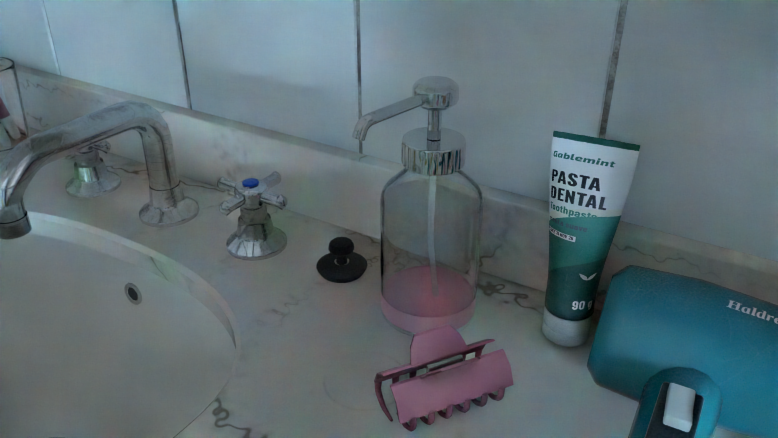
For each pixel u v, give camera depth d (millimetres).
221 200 671
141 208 645
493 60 501
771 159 432
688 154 457
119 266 633
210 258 583
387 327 504
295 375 461
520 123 511
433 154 435
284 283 552
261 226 580
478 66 509
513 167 530
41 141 510
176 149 700
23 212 509
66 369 690
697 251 464
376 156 595
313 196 627
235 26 615
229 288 546
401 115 563
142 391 658
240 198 561
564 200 449
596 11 449
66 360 696
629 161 424
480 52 504
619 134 476
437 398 411
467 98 525
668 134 459
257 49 613
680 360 386
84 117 543
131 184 699
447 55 519
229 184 582
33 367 693
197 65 661
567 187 445
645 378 397
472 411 433
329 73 583
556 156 442
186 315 599
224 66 643
